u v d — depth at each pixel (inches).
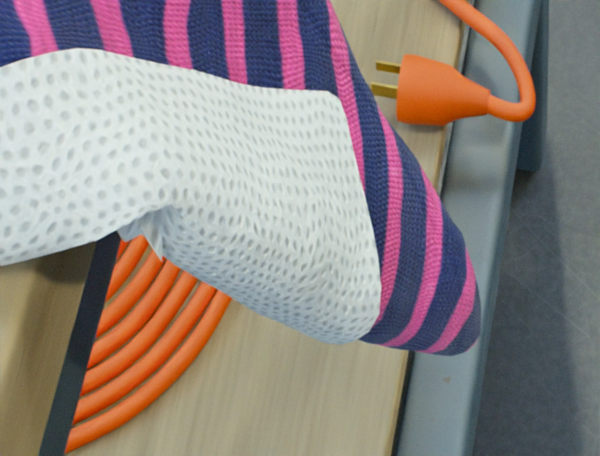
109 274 10.23
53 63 7.55
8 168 7.46
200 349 33.58
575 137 45.90
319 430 32.81
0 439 7.64
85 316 9.87
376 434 32.70
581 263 44.13
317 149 9.18
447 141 46.11
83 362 9.92
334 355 33.53
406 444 33.39
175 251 8.25
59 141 7.52
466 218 35.63
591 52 47.13
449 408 33.68
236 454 32.70
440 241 10.53
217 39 8.85
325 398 33.11
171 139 7.82
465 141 36.50
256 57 9.13
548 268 44.13
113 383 33.21
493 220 35.58
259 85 9.13
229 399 33.24
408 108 35.00
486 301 34.80
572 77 46.79
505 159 36.26
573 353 42.97
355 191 9.44
